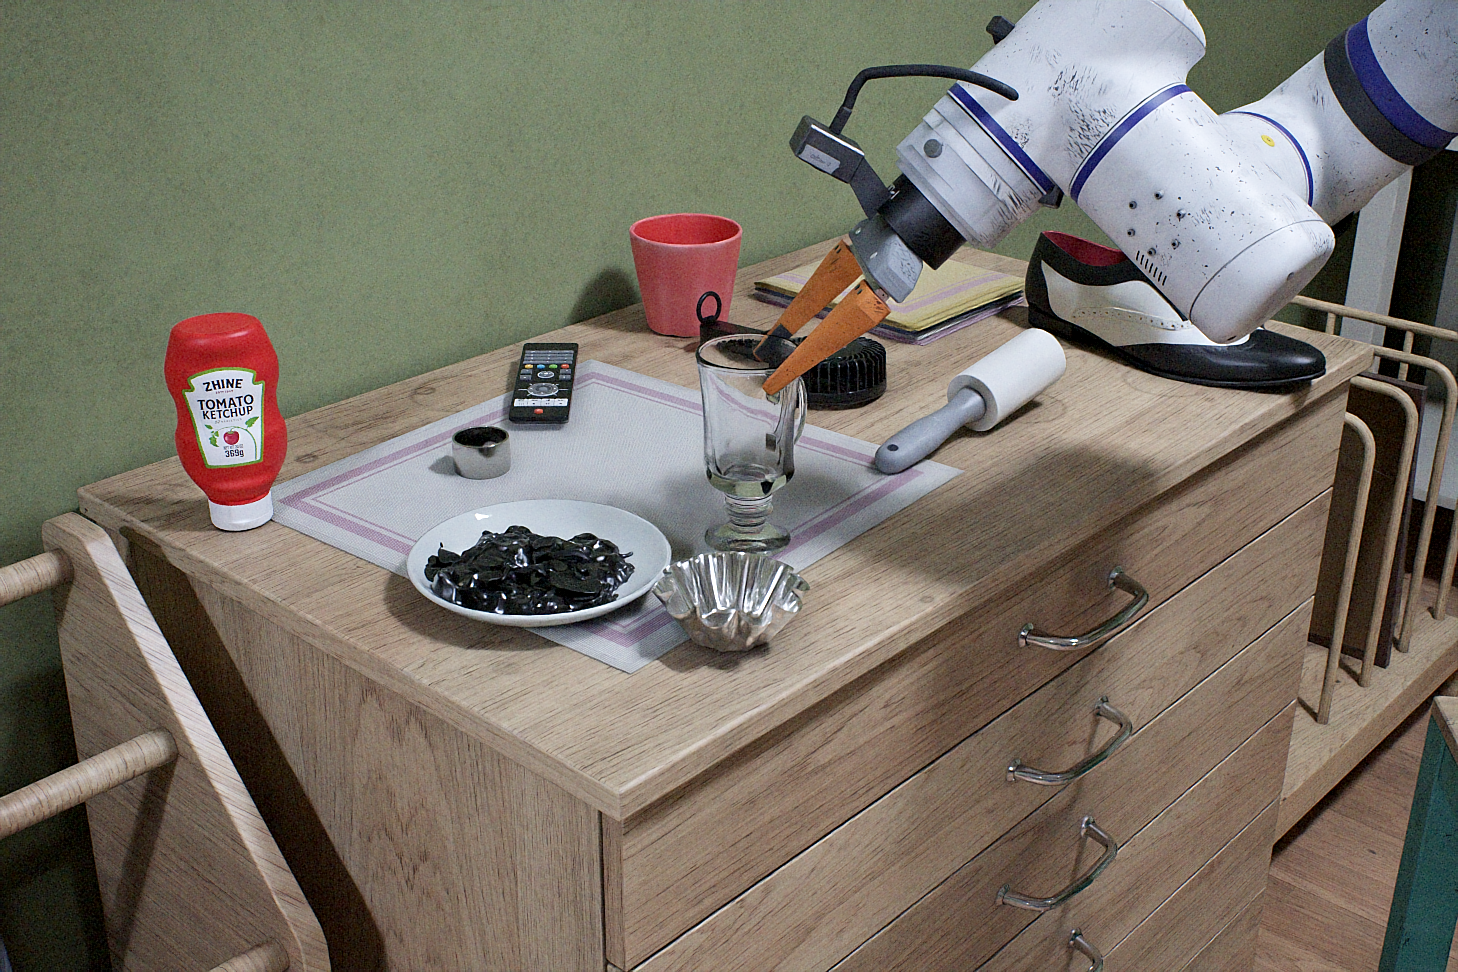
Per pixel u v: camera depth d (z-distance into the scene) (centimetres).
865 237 118.4
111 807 130.5
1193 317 109.2
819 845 117.5
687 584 115.1
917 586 119.8
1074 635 137.2
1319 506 169.0
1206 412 148.9
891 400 151.1
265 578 120.5
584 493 133.1
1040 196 113.2
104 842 133.7
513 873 110.0
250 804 117.7
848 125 194.6
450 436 143.2
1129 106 107.8
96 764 115.3
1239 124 110.8
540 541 121.2
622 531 123.9
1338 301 315.5
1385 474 237.4
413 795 115.6
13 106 123.3
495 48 154.1
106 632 121.1
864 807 120.6
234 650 126.8
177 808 122.2
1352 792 243.6
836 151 112.7
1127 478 136.4
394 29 145.5
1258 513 158.1
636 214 173.5
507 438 135.7
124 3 127.2
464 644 112.3
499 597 113.9
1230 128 109.4
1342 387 164.4
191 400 122.1
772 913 115.5
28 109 124.2
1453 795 129.2
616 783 98.1
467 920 115.9
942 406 149.9
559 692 107.0
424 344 157.9
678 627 114.2
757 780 109.5
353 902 126.4
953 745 127.5
